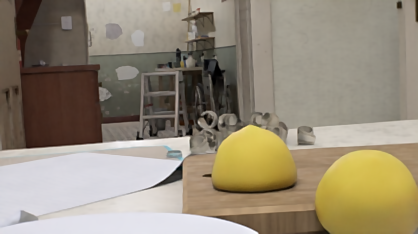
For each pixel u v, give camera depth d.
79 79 3.038
